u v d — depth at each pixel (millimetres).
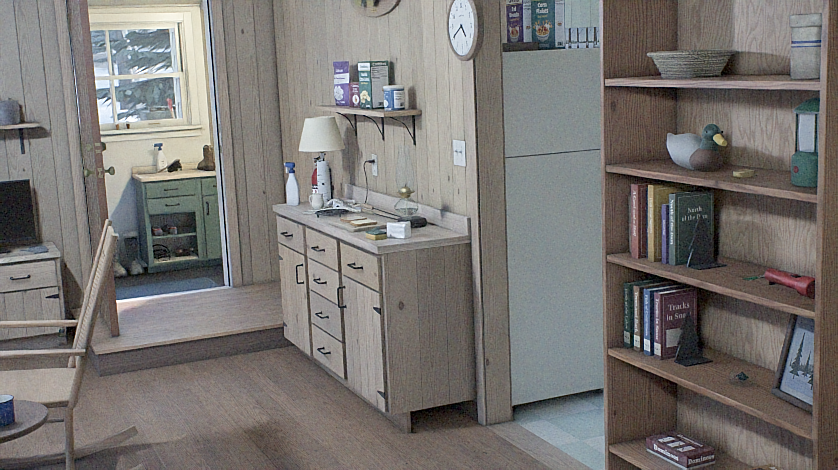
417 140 5247
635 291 3292
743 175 2836
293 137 7067
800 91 2863
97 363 5946
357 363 5059
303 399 5368
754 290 2774
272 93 7243
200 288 8011
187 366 6030
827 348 2541
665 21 3276
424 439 4750
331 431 4900
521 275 4950
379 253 4643
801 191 2552
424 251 4736
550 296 5032
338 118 6239
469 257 4835
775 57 2933
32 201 6710
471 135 4676
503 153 4719
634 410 3441
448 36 4725
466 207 4835
